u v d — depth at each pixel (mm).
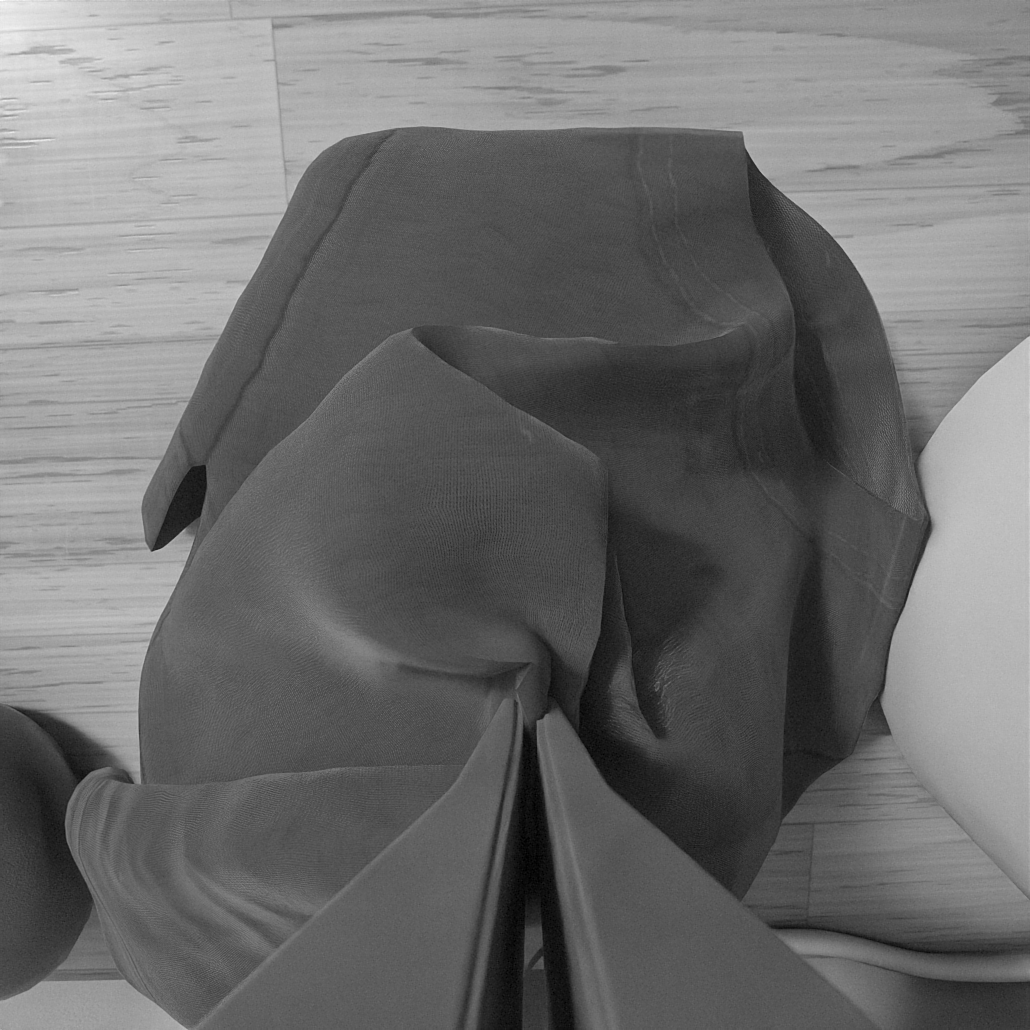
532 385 113
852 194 150
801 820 180
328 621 96
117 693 173
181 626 125
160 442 161
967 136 147
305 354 134
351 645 99
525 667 88
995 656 111
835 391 150
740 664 119
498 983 51
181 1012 128
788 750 170
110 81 145
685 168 118
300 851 98
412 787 102
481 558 95
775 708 126
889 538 143
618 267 122
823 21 143
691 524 134
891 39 144
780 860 183
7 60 145
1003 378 136
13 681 173
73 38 144
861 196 150
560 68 145
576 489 95
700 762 104
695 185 118
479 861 56
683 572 126
